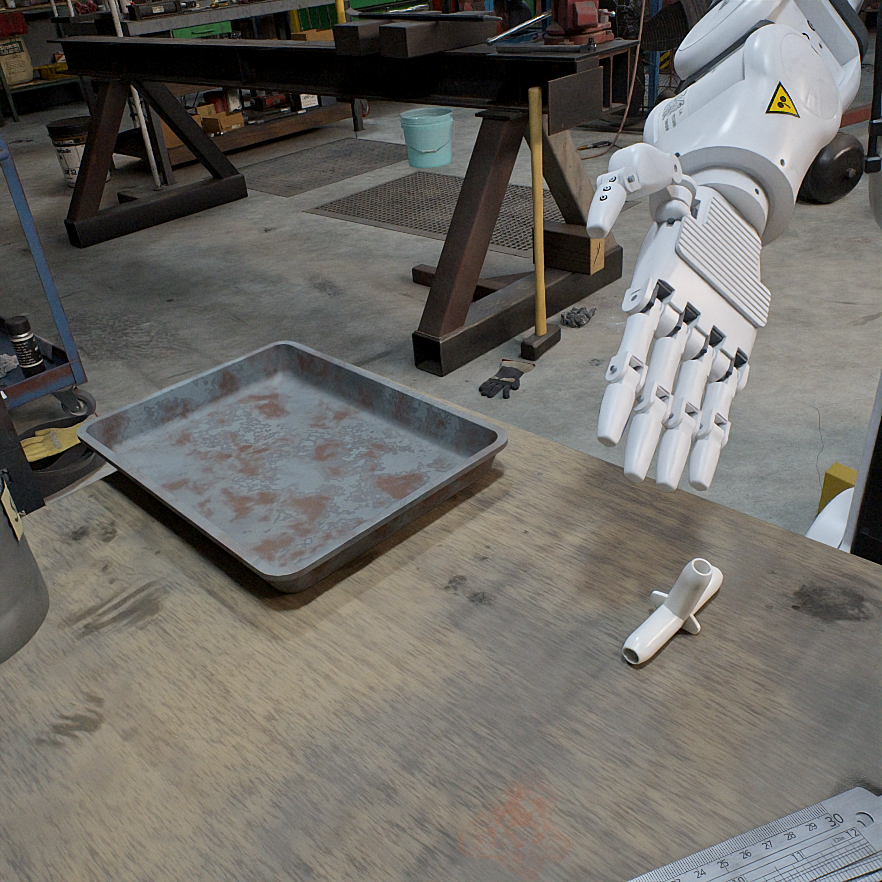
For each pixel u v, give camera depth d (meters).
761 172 0.462
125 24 4.723
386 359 2.822
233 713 0.406
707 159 0.467
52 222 4.678
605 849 0.331
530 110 2.378
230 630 0.456
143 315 3.355
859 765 0.353
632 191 0.397
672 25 4.947
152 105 4.303
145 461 0.611
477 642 0.432
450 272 2.612
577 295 3.071
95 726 0.405
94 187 4.157
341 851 0.340
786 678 0.396
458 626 0.443
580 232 2.938
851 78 0.538
